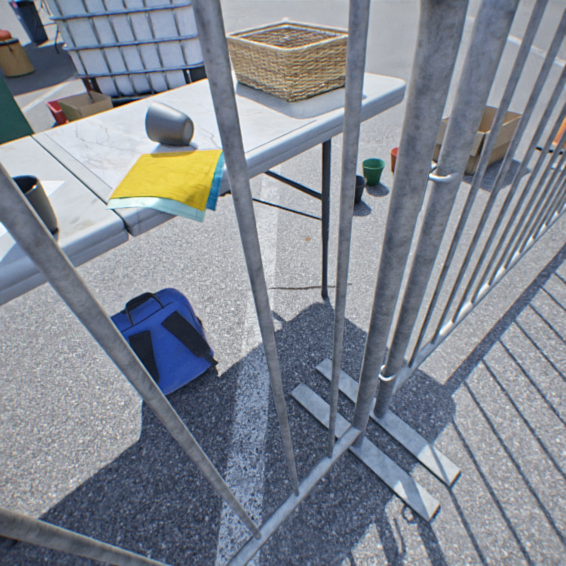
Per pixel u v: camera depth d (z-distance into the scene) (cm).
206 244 174.7
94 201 65.8
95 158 79.2
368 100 91.6
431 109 33.3
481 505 88.6
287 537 87.2
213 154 74.5
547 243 154.6
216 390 117.4
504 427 101.4
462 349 120.6
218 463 101.0
